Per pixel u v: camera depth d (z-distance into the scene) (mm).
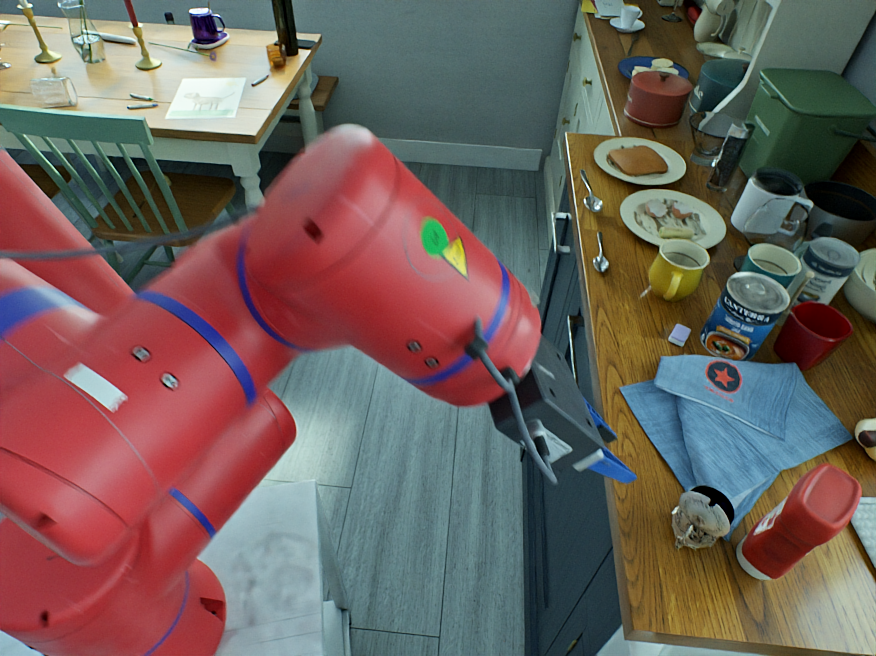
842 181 1244
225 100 1817
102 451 275
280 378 1982
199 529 653
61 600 534
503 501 1684
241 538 866
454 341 316
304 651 762
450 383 340
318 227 257
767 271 889
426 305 297
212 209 1910
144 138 1475
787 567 589
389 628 1433
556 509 1270
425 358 320
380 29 2575
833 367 881
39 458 260
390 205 272
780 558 588
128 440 284
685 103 1424
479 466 1763
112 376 289
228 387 329
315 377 1990
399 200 276
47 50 1987
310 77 2316
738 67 1467
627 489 725
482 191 2852
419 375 335
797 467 755
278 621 787
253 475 715
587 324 961
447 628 1437
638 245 1084
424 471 1745
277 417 737
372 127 2925
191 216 1878
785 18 1200
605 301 971
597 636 830
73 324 315
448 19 2519
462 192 2840
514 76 2673
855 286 923
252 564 840
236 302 335
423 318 300
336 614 1315
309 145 2499
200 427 317
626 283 1006
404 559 1556
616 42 1865
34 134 1497
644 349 896
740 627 614
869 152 1166
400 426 1858
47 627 524
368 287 278
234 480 687
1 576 547
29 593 537
